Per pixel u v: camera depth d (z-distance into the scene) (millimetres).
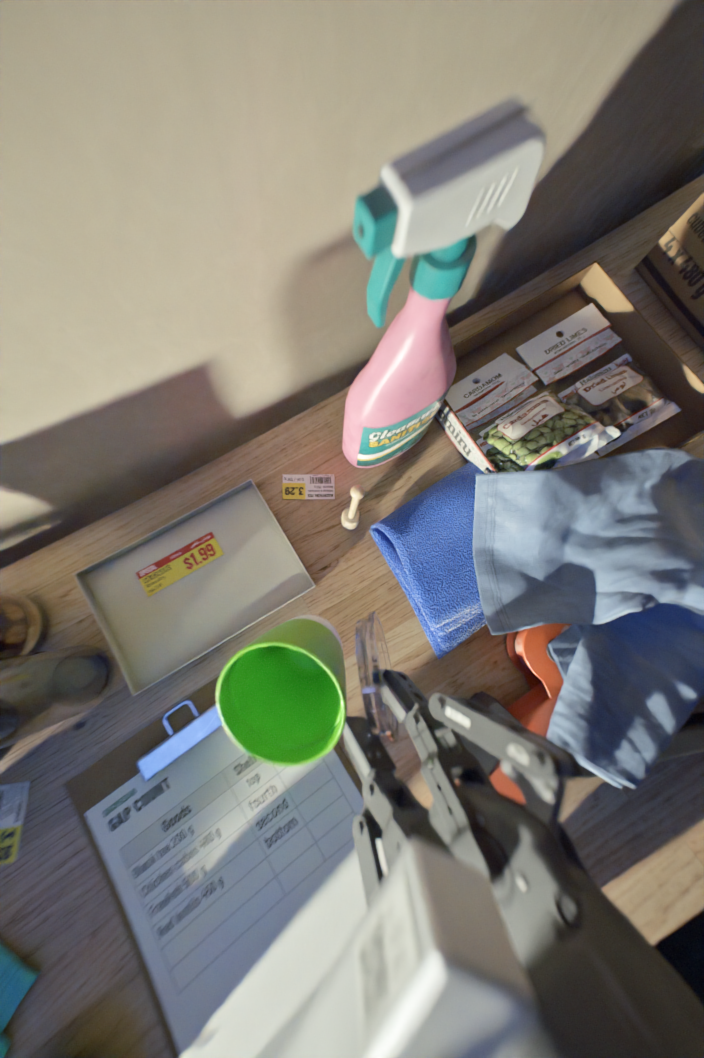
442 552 400
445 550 400
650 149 427
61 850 358
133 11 165
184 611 391
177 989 338
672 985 125
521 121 170
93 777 365
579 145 359
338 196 265
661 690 341
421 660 388
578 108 325
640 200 505
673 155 463
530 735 168
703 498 407
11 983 336
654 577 336
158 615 390
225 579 397
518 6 241
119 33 167
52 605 396
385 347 273
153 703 379
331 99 220
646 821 365
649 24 304
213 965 341
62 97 172
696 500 407
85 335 254
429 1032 89
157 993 338
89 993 342
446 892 99
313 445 429
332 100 221
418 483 422
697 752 350
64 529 438
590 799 368
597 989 119
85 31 163
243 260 265
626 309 426
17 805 363
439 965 86
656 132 410
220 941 343
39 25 157
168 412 354
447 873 104
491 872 150
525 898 145
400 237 173
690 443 431
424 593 393
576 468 372
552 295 440
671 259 438
